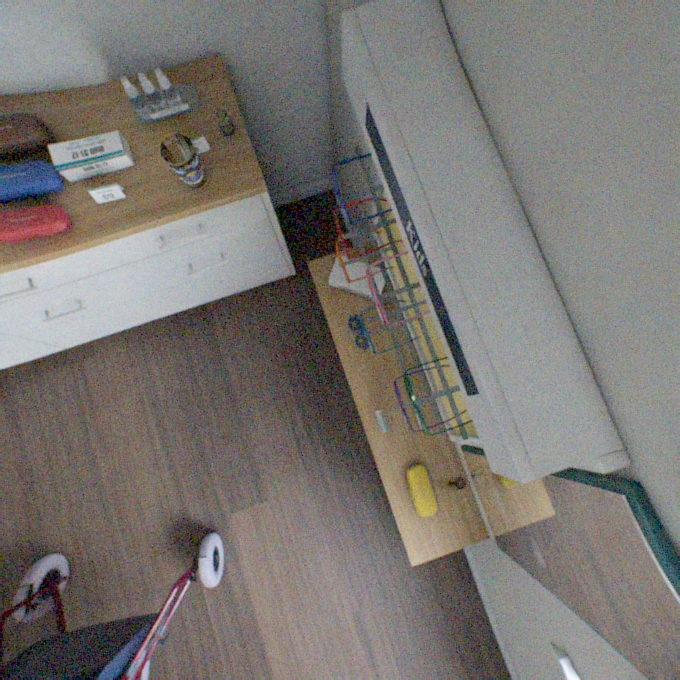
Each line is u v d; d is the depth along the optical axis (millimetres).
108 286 1329
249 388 1786
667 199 330
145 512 1716
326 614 1659
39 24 985
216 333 1821
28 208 1001
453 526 1244
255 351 1809
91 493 1728
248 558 1690
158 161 1068
